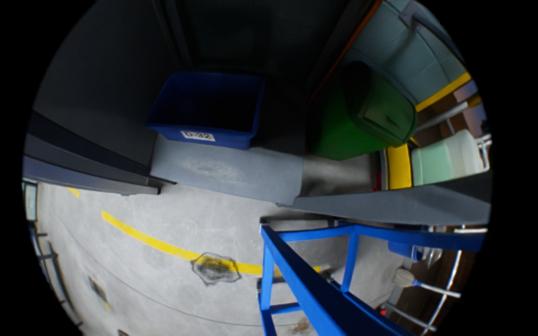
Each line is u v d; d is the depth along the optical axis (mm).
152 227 519
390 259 615
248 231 572
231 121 362
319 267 570
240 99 374
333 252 591
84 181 154
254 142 409
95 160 148
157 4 126
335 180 659
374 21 135
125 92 230
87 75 86
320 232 400
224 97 413
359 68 250
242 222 577
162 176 361
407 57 168
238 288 515
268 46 364
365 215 130
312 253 581
